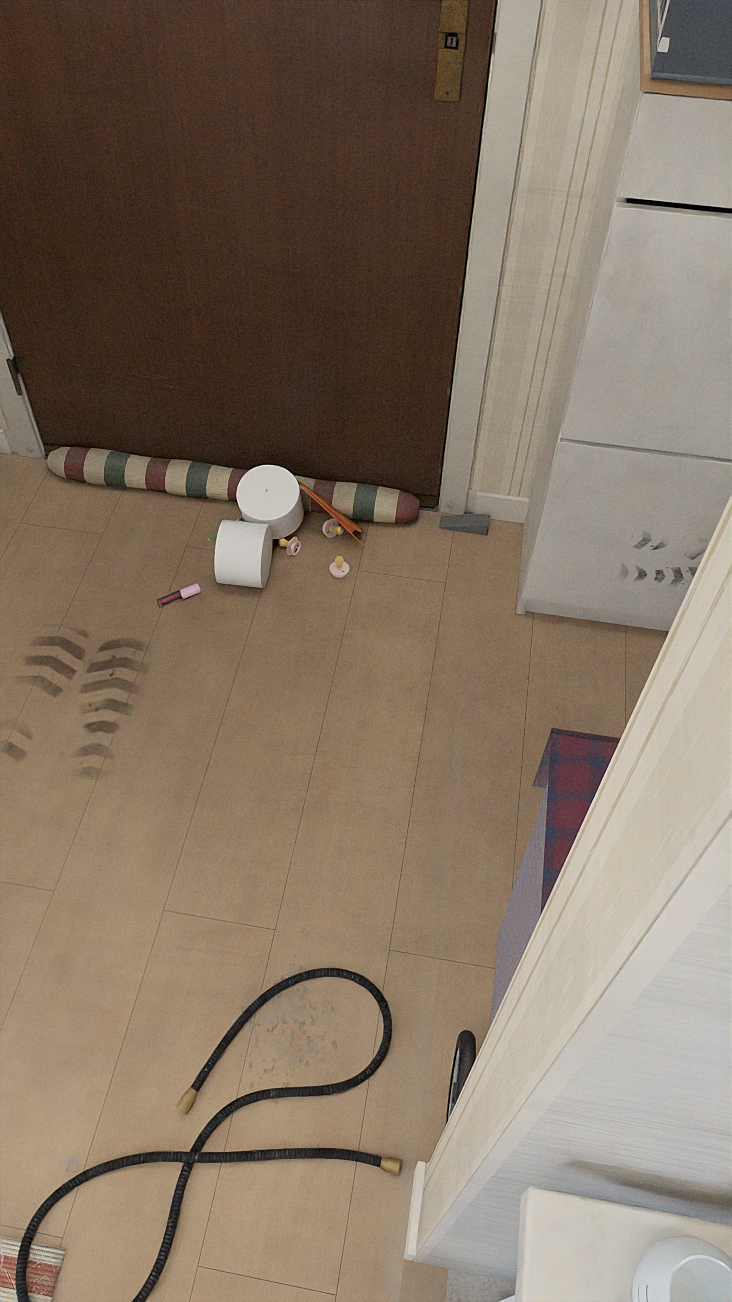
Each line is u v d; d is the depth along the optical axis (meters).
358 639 1.954
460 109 1.498
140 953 1.557
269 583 2.041
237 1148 1.388
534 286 1.712
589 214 1.593
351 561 2.084
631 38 1.382
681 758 0.304
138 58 1.520
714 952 0.319
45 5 1.482
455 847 1.680
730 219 1.266
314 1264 1.304
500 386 1.894
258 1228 1.328
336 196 1.643
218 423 2.096
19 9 1.493
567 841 0.960
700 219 1.272
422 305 1.781
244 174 1.641
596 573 1.837
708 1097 0.453
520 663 1.925
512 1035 0.613
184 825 1.696
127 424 2.145
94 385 2.071
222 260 1.778
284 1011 1.505
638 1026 0.390
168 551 2.092
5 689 1.864
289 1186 1.360
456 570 2.073
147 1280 1.279
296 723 1.829
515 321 1.774
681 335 1.410
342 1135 1.401
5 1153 1.379
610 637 1.969
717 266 1.319
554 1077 0.471
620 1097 0.479
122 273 1.837
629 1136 0.540
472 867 1.658
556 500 1.707
